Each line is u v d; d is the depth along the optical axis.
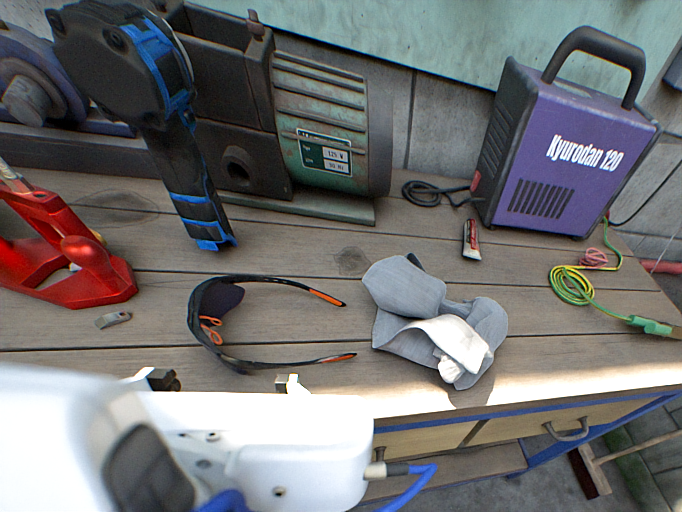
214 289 0.296
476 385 0.357
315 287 0.368
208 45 0.281
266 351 0.308
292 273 0.369
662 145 0.650
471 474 1.001
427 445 0.481
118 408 0.054
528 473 1.285
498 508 1.176
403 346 0.319
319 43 0.410
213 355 0.267
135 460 0.057
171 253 0.338
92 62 0.197
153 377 0.171
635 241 0.893
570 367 0.414
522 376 0.383
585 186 0.494
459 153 0.572
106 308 0.288
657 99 0.568
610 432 1.440
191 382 0.274
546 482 1.286
